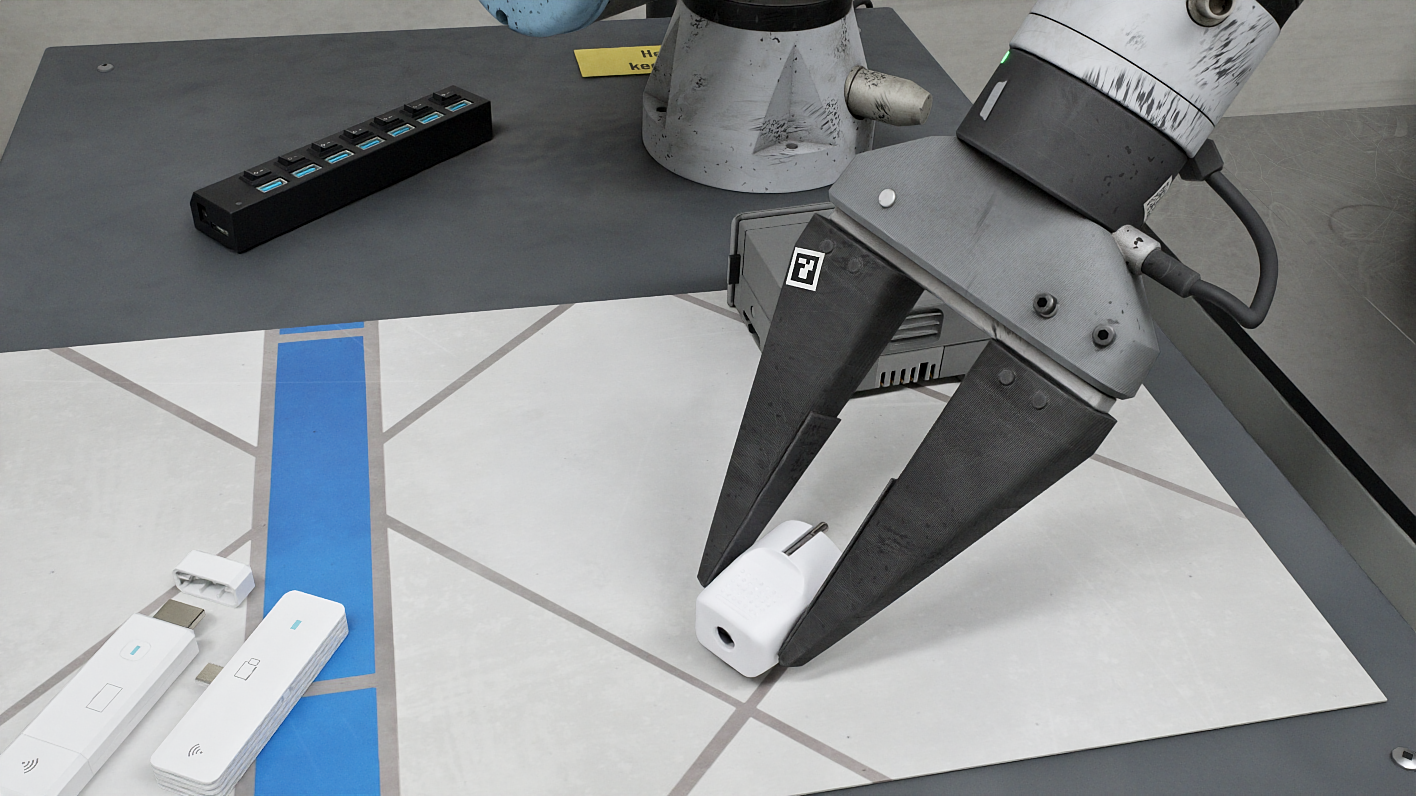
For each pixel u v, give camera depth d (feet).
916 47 2.856
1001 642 1.524
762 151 2.297
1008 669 1.492
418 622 1.515
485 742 1.389
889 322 1.422
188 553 1.542
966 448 1.306
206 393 1.828
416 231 2.191
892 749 1.400
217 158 2.360
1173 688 1.479
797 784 1.362
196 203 2.124
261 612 1.519
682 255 2.162
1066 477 1.755
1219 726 1.440
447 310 2.015
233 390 1.836
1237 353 2.555
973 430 1.303
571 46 2.795
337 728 1.396
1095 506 1.712
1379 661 1.529
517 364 1.906
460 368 1.894
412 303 2.027
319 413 1.803
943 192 1.334
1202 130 1.256
